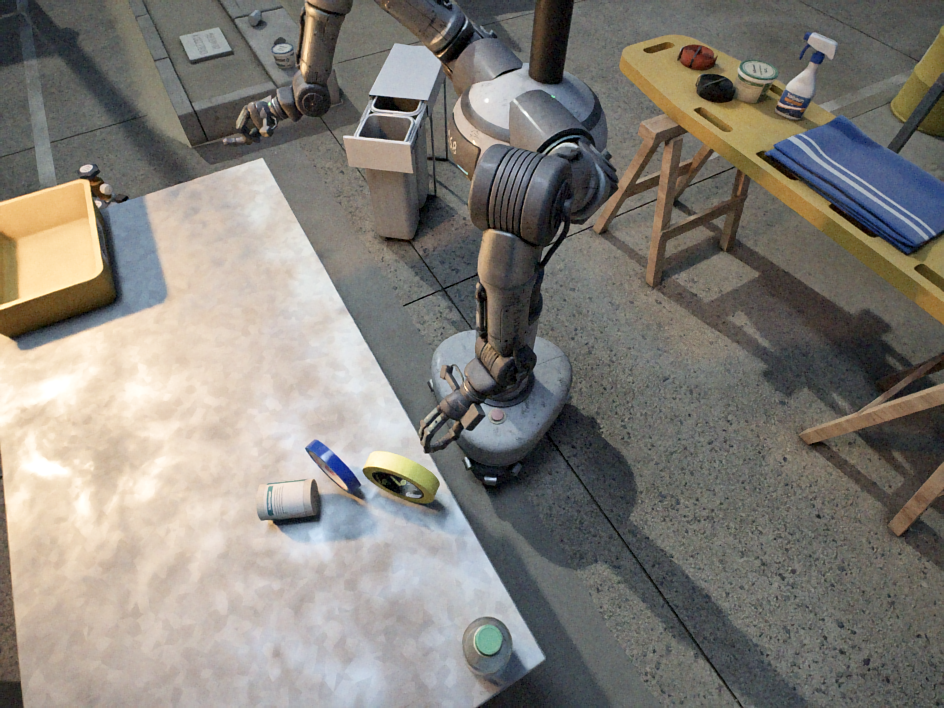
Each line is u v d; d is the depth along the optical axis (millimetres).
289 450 837
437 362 1509
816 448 1650
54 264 1055
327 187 2337
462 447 1451
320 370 923
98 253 961
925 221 1280
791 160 1404
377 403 887
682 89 1640
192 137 2474
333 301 1012
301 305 1005
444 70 904
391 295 1985
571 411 1716
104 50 3034
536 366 1502
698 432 1678
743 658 1319
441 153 2486
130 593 713
